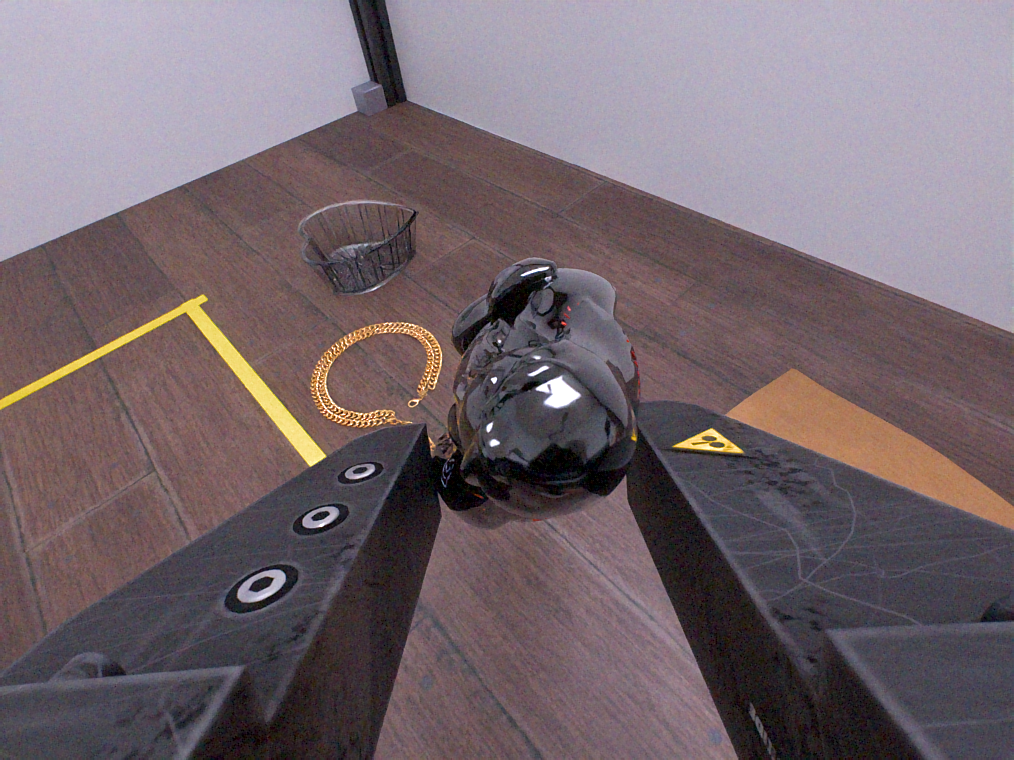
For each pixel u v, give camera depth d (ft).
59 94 1.804
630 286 1.505
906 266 1.343
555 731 0.808
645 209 1.768
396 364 1.381
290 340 1.486
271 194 2.099
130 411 1.357
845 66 1.185
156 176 2.149
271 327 1.534
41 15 1.672
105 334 1.586
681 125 1.582
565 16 1.658
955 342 1.252
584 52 1.686
